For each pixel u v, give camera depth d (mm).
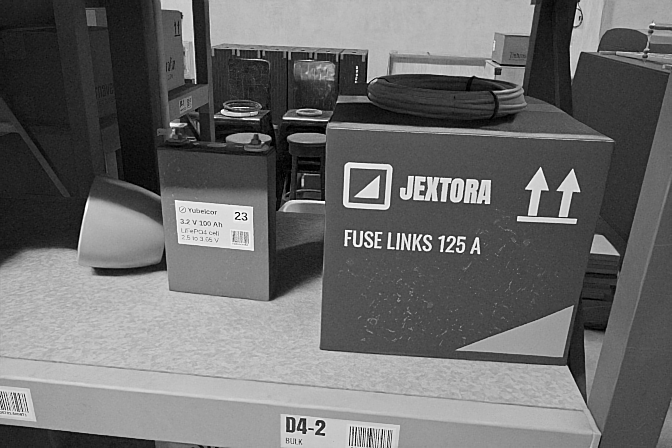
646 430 479
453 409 508
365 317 567
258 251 654
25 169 1636
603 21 6431
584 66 4162
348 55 5259
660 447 2332
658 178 414
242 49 5353
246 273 667
